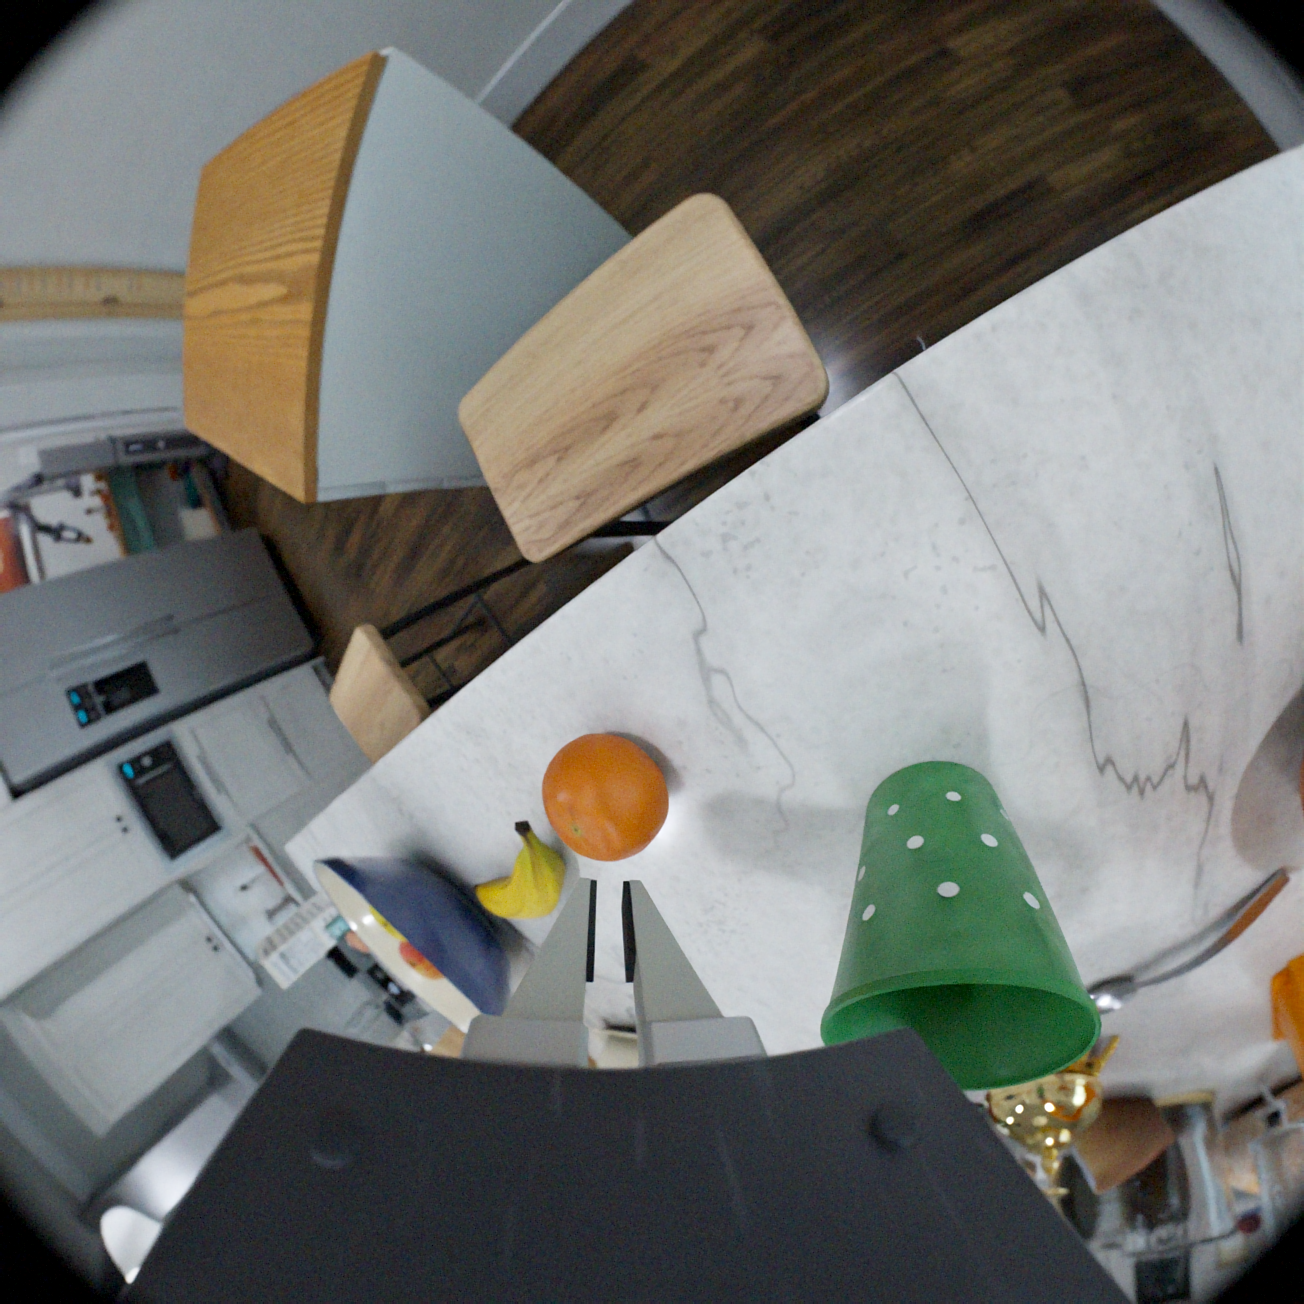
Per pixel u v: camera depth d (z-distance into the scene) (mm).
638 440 424
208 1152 808
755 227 748
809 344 327
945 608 133
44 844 840
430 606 974
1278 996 85
